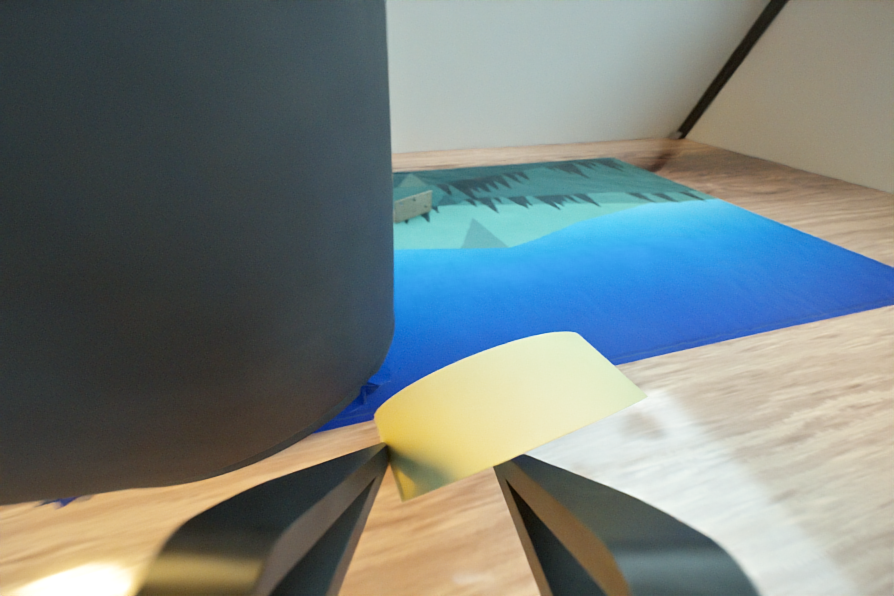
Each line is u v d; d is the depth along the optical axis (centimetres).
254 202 5.5
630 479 15.9
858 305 26.7
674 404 19.2
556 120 64.0
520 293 27.5
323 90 5.7
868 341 23.5
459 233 36.0
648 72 59.9
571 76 57.1
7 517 14.3
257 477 15.8
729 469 16.3
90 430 6.5
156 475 11.0
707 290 28.1
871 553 13.7
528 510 8.6
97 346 5.1
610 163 57.9
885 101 46.2
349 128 6.9
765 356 22.3
